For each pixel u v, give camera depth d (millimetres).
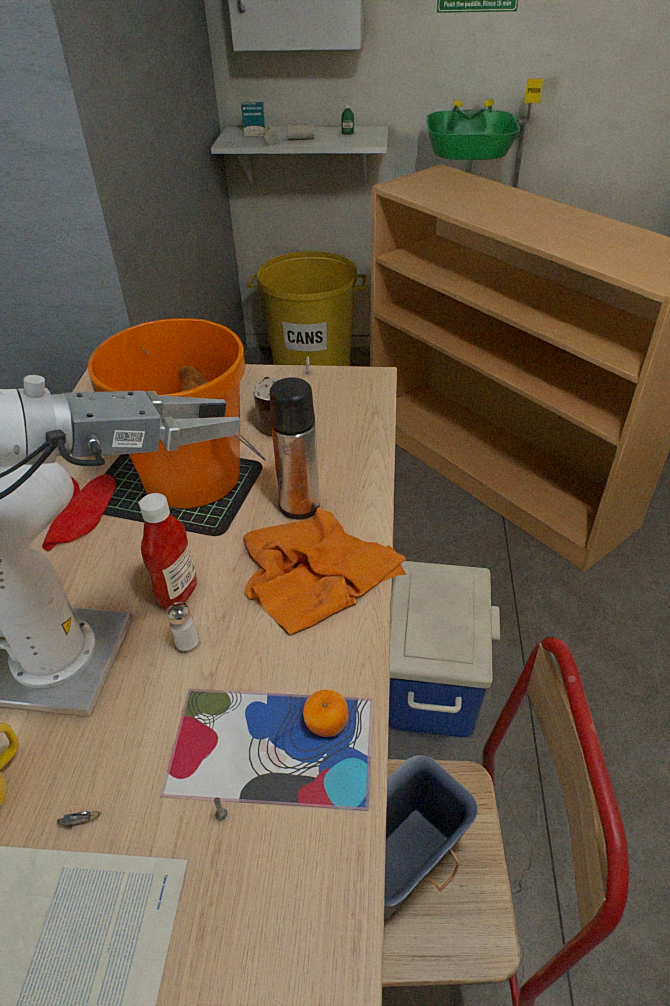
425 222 2332
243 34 2260
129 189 1738
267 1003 744
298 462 1196
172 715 999
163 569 1073
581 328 1894
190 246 2269
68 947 787
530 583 2129
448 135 2232
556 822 1602
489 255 2252
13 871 848
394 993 1368
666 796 1639
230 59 2442
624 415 1917
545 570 2166
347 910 808
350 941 785
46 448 680
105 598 1162
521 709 1816
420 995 1365
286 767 936
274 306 2685
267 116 2555
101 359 1221
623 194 2642
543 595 2093
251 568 1204
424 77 2434
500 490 2316
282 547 1176
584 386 2026
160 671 1054
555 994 1360
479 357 2158
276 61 2436
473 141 2244
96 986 759
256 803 903
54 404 687
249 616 1127
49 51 1376
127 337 1266
